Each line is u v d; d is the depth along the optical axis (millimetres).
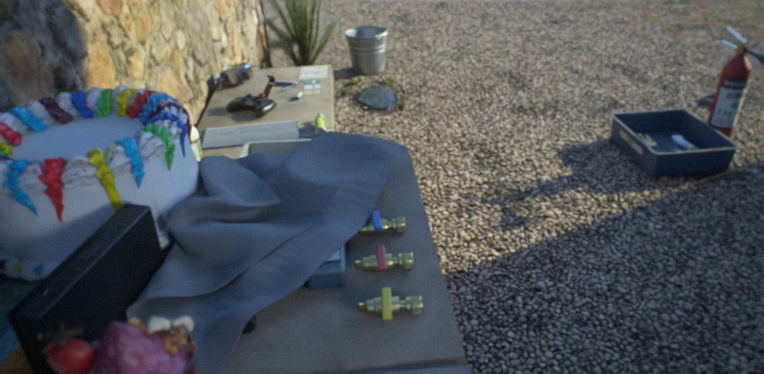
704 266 1849
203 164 798
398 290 620
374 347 549
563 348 1569
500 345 1589
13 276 659
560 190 2316
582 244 1982
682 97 3114
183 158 734
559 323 1649
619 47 3933
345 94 3330
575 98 3155
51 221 634
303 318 588
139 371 371
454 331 565
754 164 2425
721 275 1804
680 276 1810
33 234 640
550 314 1692
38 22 969
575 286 1795
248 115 1895
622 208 2172
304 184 751
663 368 1495
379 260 622
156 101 784
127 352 369
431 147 2695
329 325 577
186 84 1821
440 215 2182
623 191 2280
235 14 2769
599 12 4802
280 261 634
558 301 1737
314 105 1949
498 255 1948
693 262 1867
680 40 4016
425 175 2456
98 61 1178
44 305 488
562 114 2988
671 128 2715
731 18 4474
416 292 616
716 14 4592
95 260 542
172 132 702
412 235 709
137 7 1421
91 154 635
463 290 1794
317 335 566
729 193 2235
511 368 1518
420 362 539
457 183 2392
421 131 2856
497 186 2361
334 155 844
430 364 537
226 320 563
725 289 1748
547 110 3043
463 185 2378
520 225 2100
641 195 2252
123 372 367
